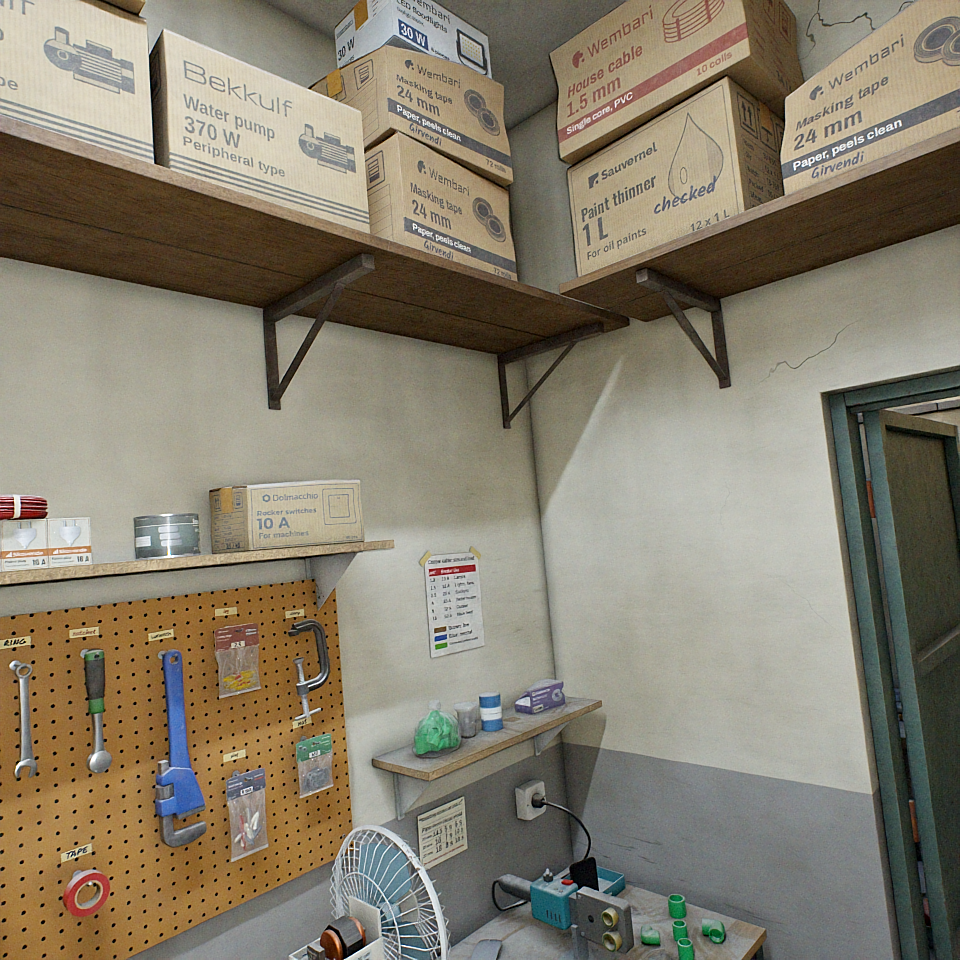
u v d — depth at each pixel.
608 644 1.988
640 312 1.802
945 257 1.424
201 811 1.229
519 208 2.211
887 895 1.514
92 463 1.243
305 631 1.442
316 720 1.482
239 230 1.154
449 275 1.433
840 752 1.565
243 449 1.460
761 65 1.361
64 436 1.215
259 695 1.395
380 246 1.275
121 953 1.163
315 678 1.434
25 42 0.921
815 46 1.596
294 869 1.405
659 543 1.875
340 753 1.515
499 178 1.577
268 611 1.431
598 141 1.569
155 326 1.355
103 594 1.231
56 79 0.941
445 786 1.751
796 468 1.628
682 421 1.827
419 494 1.805
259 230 1.161
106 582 1.236
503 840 1.877
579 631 2.057
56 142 0.890
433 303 1.593
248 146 1.132
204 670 1.321
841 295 1.560
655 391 1.881
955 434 2.209
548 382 2.134
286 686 1.440
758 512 1.690
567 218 2.082
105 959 1.145
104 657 1.150
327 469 1.607
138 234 1.137
